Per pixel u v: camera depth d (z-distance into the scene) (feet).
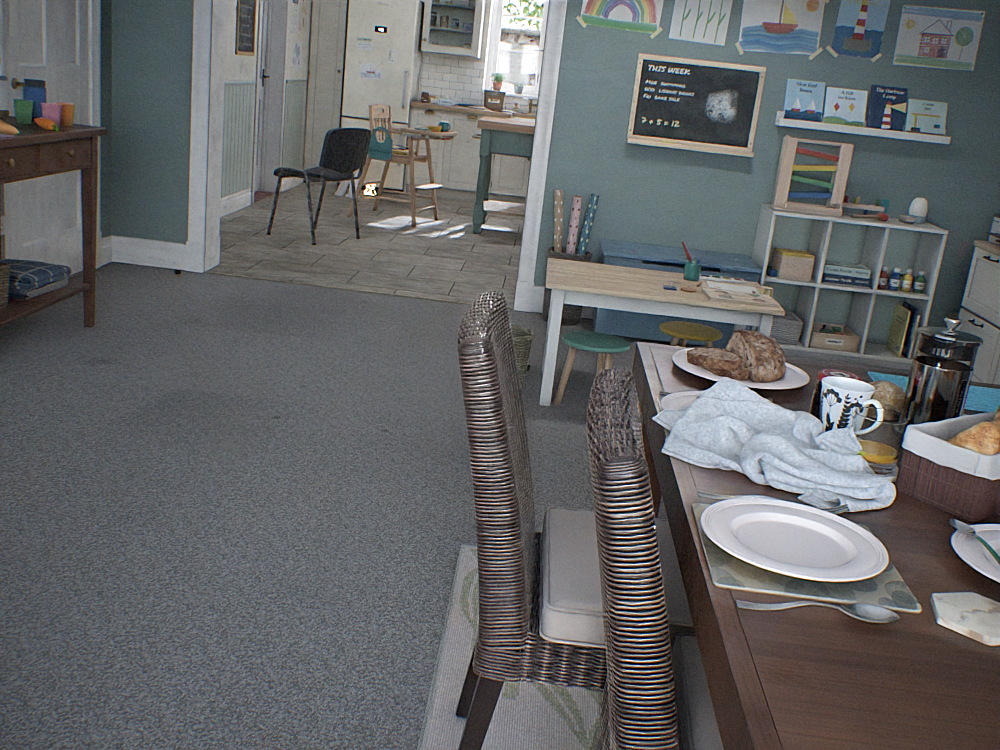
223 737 6.704
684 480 5.027
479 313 5.805
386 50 32.985
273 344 15.577
